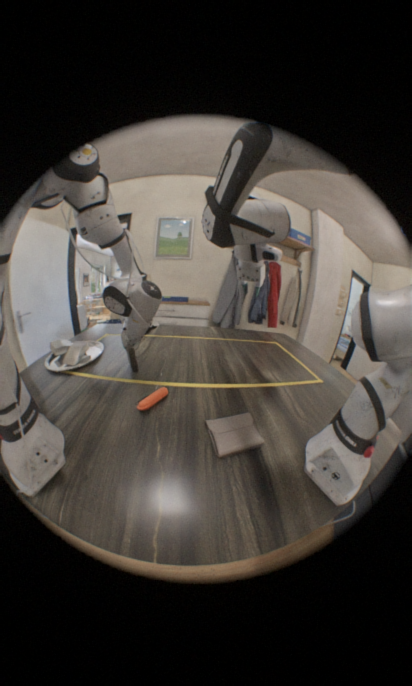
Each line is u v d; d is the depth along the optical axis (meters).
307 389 0.493
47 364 0.453
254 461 0.250
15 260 0.378
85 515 0.087
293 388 0.502
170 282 1.436
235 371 0.607
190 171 0.805
